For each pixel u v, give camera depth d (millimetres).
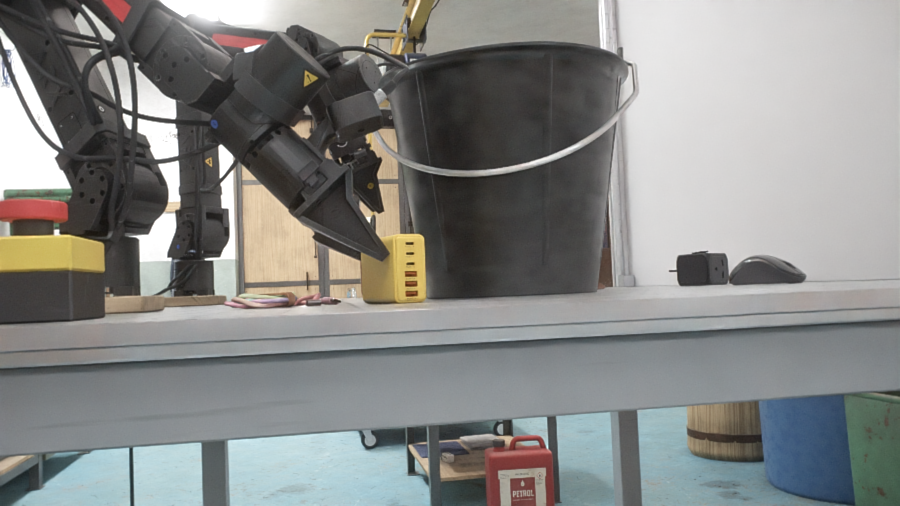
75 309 439
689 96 1335
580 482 3044
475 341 399
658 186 1469
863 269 917
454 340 396
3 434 363
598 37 6070
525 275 761
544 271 764
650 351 427
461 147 759
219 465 1421
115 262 669
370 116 637
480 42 6076
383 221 6835
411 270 607
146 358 368
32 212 446
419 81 775
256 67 617
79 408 370
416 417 400
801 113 1026
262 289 6571
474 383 407
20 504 3054
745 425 3271
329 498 2957
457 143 760
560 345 417
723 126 1225
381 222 6831
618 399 422
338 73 990
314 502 2909
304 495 3016
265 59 614
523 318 403
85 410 371
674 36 1384
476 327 398
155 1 658
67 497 3135
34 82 693
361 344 387
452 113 758
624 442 1571
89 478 3460
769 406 2839
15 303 428
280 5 5134
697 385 431
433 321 394
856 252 928
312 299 635
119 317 495
